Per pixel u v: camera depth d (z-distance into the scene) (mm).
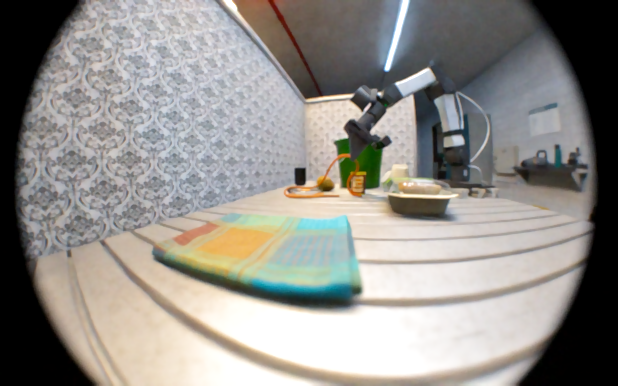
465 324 57
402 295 97
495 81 1263
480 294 75
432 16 903
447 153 491
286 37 1435
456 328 57
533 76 649
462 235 171
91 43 89
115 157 180
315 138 1311
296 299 105
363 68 2034
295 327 80
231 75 457
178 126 304
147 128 234
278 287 101
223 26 376
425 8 841
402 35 1269
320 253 147
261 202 478
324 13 1107
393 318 79
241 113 530
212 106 399
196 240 172
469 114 1650
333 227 216
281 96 856
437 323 65
